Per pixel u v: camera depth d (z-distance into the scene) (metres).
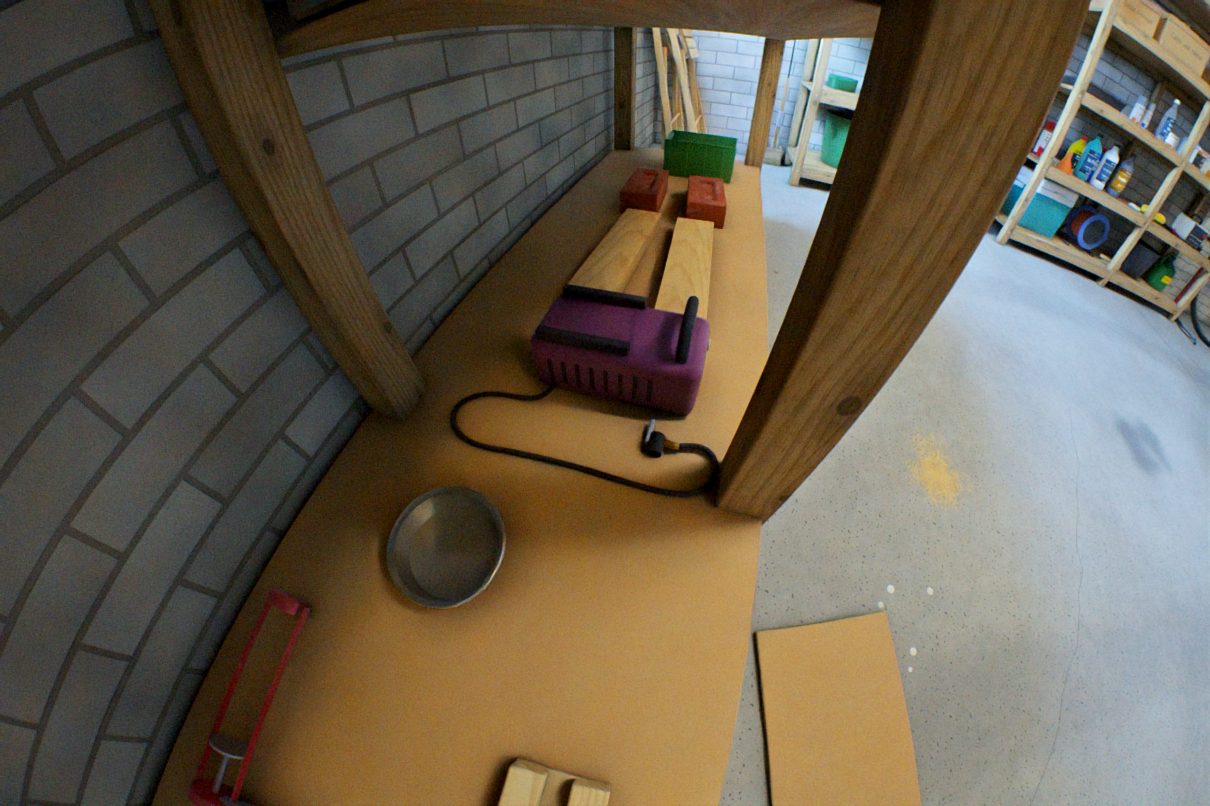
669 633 0.336
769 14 0.268
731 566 0.382
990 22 0.078
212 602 0.287
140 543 0.211
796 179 1.721
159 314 0.227
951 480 0.657
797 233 1.372
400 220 0.531
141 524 0.215
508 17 0.377
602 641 0.331
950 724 0.358
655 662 0.317
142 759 0.139
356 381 0.458
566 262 0.787
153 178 0.189
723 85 1.829
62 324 0.138
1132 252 1.240
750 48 1.636
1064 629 0.407
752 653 0.479
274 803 0.173
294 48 0.201
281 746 0.216
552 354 0.488
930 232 0.147
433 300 0.662
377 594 0.345
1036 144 1.301
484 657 0.314
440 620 0.335
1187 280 1.251
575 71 0.956
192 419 0.274
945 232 0.144
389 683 0.284
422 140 0.520
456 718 0.270
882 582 0.535
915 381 0.851
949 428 0.749
